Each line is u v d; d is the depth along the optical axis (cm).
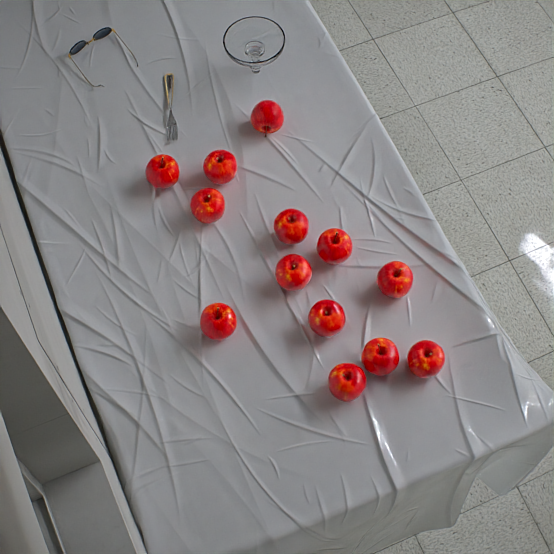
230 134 229.3
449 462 191.9
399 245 215.0
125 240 217.7
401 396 199.9
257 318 208.5
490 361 201.3
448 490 206.3
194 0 248.4
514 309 289.0
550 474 266.6
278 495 191.5
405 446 195.0
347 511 188.3
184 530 188.8
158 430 197.0
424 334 205.7
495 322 205.1
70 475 170.0
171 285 212.5
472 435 195.1
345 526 192.1
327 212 219.3
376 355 196.7
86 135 230.7
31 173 225.4
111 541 164.6
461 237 300.2
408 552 258.7
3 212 171.5
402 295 205.7
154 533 187.7
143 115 232.6
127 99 234.9
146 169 219.0
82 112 233.7
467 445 193.8
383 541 221.8
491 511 262.7
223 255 215.3
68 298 210.6
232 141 228.4
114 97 235.3
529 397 198.9
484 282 293.3
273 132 227.0
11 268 148.1
